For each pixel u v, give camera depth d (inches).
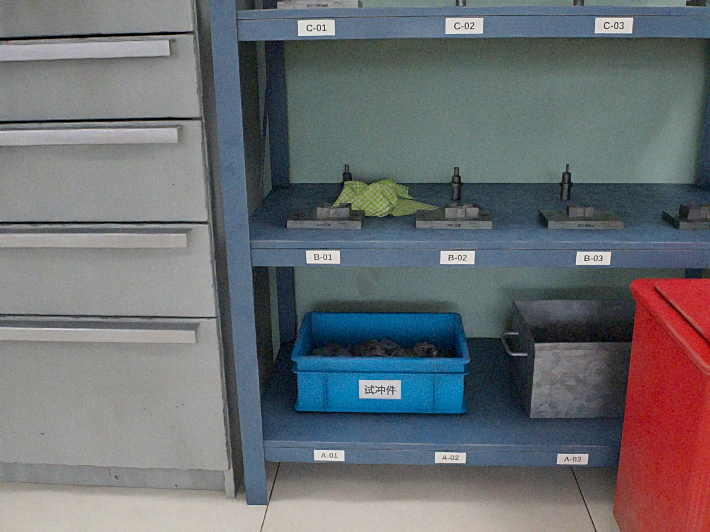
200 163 43.72
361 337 60.89
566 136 60.38
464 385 57.52
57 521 49.94
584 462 49.11
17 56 40.91
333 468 56.07
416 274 65.20
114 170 44.18
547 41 57.99
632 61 58.06
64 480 53.99
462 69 59.13
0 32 41.82
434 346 59.49
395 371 52.25
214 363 48.12
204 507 51.50
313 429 51.43
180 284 46.40
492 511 50.59
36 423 50.60
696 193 56.85
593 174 61.28
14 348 48.72
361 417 52.96
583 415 52.17
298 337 55.67
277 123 59.87
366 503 51.76
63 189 44.78
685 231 45.98
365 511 50.88
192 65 41.83
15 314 48.31
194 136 43.20
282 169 61.12
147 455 50.87
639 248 43.98
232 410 51.48
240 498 52.50
